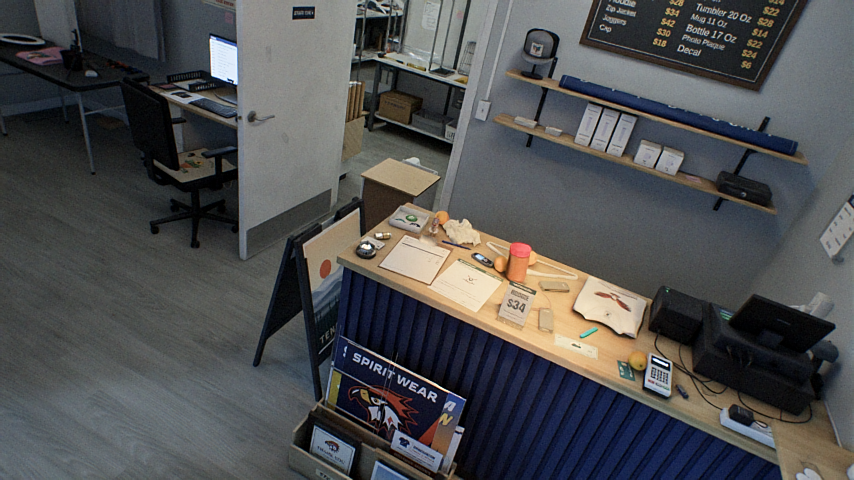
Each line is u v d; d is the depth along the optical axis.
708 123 2.487
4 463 1.916
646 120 2.778
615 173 2.970
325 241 2.233
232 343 2.654
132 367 2.402
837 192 2.314
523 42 2.883
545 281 2.033
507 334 1.739
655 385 1.606
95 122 4.593
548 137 2.851
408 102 5.531
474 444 2.083
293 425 2.305
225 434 2.200
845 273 1.970
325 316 2.354
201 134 3.729
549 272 2.135
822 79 2.378
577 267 3.331
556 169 3.113
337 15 3.127
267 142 3.009
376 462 1.947
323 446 2.046
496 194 3.361
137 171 3.988
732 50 2.470
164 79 4.238
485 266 2.073
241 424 2.257
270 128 2.983
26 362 2.311
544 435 1.895
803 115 2.467
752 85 2.486
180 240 3.329
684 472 1.710
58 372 2.299
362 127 4.332
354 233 2.455
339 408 2.063
